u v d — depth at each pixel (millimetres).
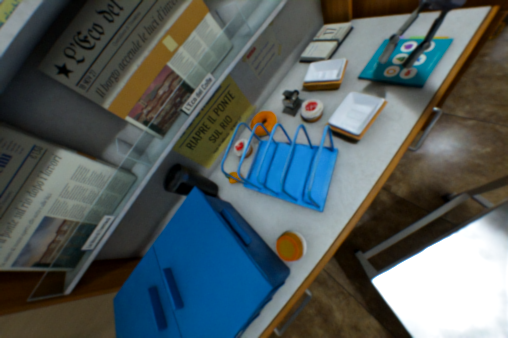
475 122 823
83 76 276
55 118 293
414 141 942
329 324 817
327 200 384
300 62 624
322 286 901
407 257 336
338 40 546
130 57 302
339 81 455
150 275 377
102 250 481
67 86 284
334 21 601
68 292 371
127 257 555
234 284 266
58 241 343
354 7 567
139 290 376
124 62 300
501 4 359
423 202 816
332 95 492
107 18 264
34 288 343
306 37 611
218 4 377
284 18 510
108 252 498
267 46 521
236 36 424
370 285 798
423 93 361
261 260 311
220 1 377
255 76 549
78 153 319
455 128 859
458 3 203
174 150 488
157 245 406
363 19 548
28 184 281
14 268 316
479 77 885
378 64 441
